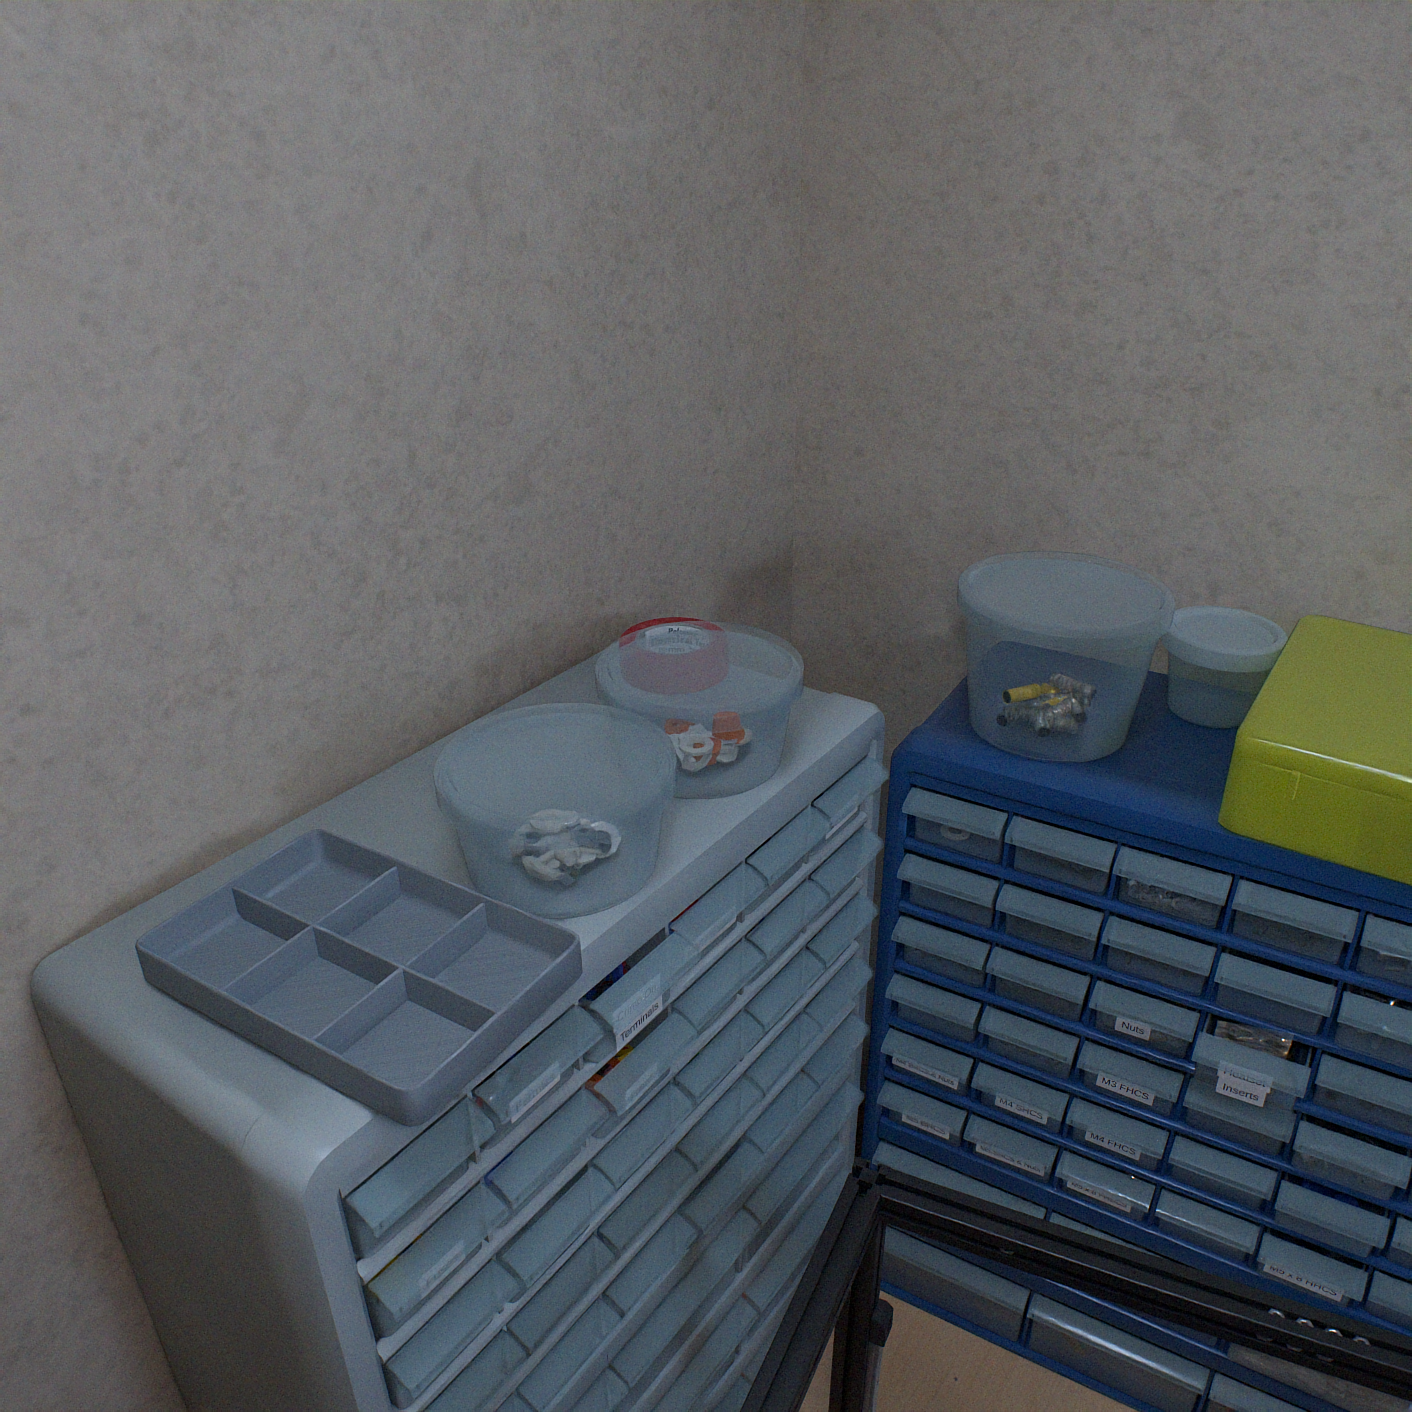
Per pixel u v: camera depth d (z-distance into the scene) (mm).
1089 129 623
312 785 527
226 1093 374
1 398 375
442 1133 393
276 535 478
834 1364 520
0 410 375
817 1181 713
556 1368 529
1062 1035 643
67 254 380
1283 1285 631
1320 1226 614
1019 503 729
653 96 596
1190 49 582
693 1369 626
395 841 499
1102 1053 630
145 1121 406
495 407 562
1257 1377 665
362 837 501
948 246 692
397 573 537
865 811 624
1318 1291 617
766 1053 601
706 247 666
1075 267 656
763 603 824
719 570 765
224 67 407
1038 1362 755
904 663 823
